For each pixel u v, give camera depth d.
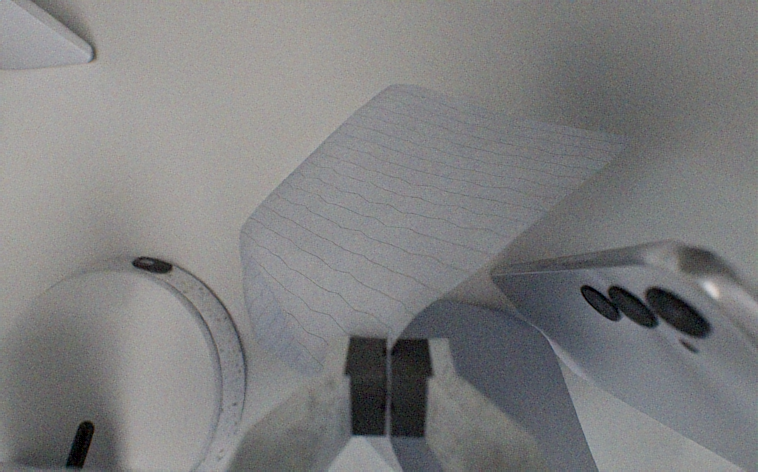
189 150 0.260
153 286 0.228
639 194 0.233
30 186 0.267
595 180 0.236
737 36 0.238
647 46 0.242
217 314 0.236
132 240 0.257
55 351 0.229
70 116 0.270
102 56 0.273
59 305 0.232
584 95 0.242
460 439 0.075
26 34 0.240
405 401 0.085
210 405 0.218
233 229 0.252
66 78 0.274
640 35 0.243
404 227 0.133
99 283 0.231
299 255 0.149
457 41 0.253
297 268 0.146
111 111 0.268
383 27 0.258
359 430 0.089
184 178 0.258
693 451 0.216
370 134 0.193
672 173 0.233
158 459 0.217
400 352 0.091
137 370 0.223
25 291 0.259
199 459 0.218
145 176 0.261
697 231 0.228
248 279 0.229
